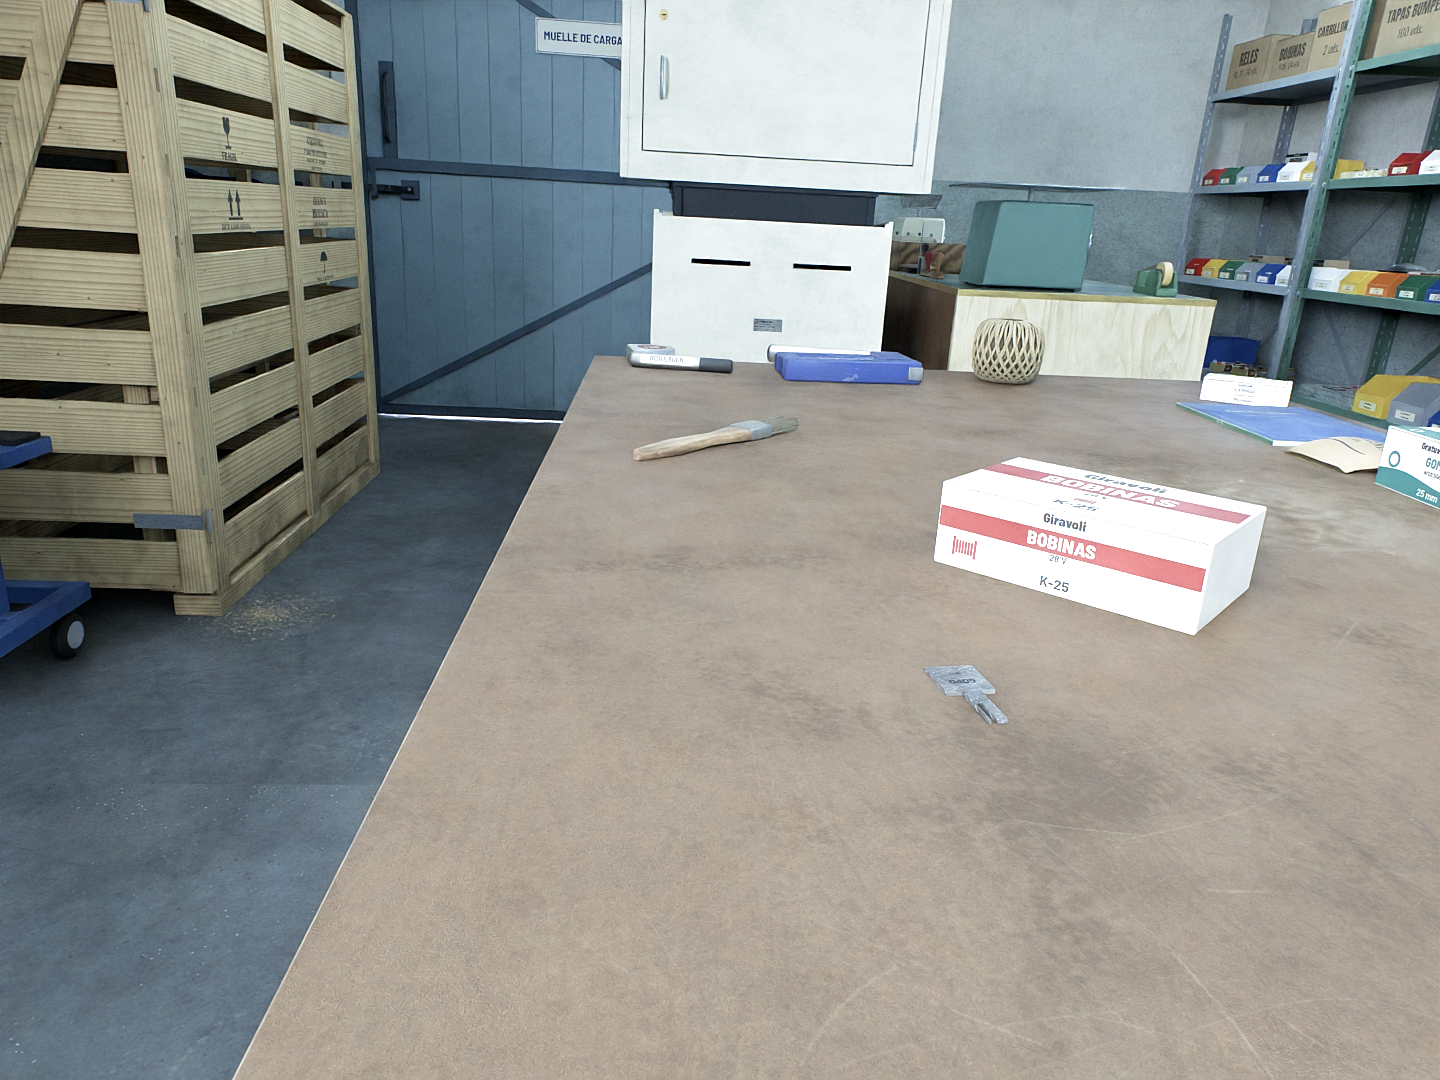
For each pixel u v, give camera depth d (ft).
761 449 2.837
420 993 0.835
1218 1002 0.876
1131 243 16.280
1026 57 15.341
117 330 7.546
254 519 9.093
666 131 7.358
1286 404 3.980
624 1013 0.824
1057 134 15.705
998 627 1.660
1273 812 1.169
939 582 1.854
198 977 4.546
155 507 7.967
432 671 7.545
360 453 12.218
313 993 0.830
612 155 15.202
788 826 1.086
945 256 10.223
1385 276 11.222
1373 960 0.940
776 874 1.006
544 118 14.992
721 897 0.968
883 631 1.617
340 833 5.592
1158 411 3.798
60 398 10.410
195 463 7.813
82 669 7.312
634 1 7.090
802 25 7.199
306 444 10.213
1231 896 1.016
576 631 1.553
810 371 4.051
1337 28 12.049
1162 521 1.727
